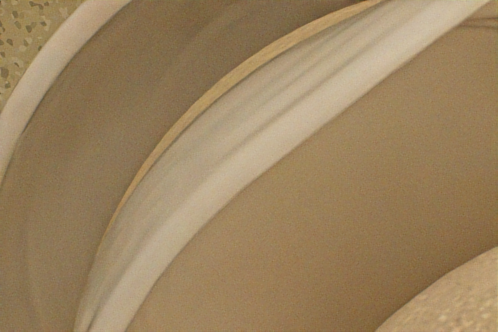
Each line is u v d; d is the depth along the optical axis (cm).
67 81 14.0
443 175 15.7
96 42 13.8
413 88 14.8
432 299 11.6
